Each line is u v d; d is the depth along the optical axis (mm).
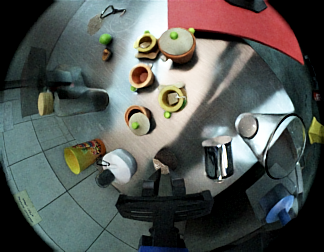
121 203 144
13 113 220
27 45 193
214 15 165
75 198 299
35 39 223
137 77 267
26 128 276
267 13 100
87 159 273
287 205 89
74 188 327
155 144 307
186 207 139
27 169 198
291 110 178
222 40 209
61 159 366
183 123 277
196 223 385
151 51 242
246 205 264
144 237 97
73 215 240
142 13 241
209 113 257
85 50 318
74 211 256
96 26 288
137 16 247
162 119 289
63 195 269
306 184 616
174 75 261
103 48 296
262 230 128
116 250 225
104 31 284
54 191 249
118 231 305
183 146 288
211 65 233
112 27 274
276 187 186
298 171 145
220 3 147
